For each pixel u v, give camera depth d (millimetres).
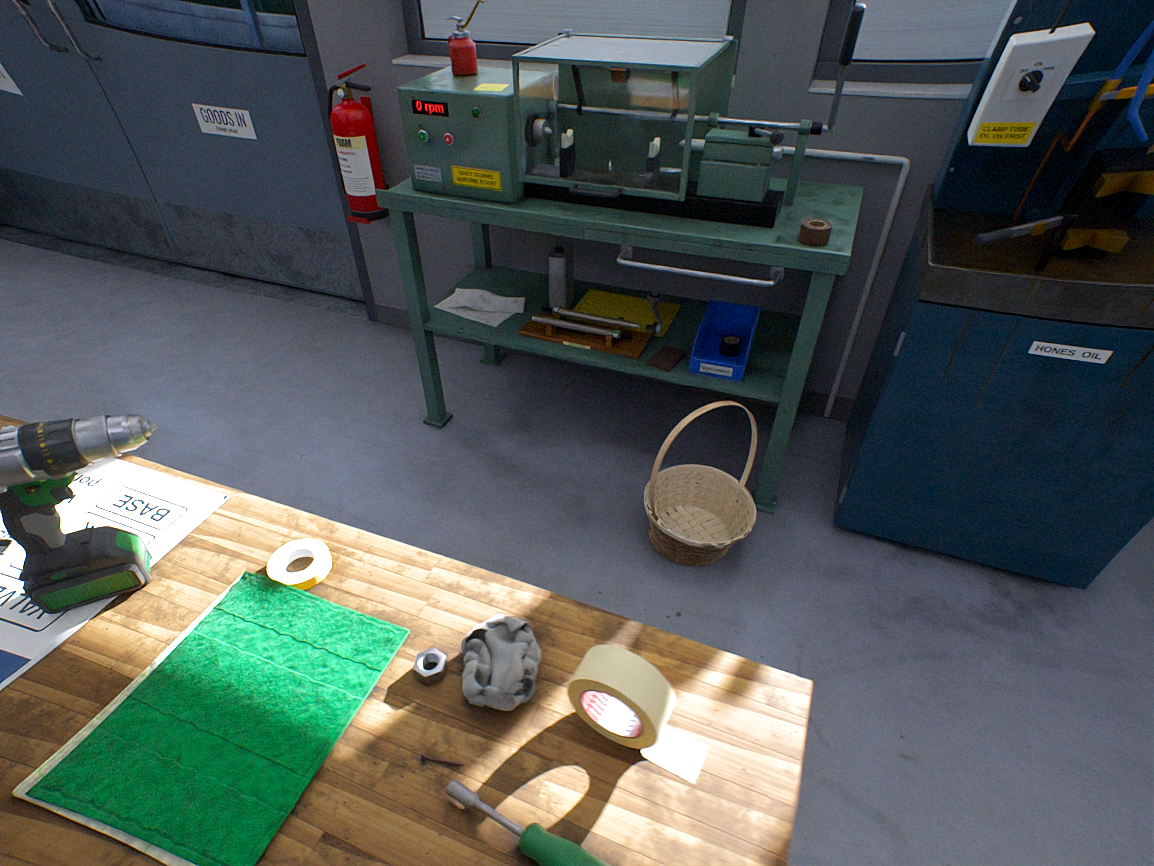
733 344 1938
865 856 1327
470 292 2264
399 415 2465
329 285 3165
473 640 689
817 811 1389
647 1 1955
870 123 1817
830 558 1907
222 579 795
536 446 2313
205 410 2506
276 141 2779
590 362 1976
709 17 1919
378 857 563
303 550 812
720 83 1744
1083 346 1424
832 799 1406
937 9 1737
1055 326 1419
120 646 726
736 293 2255
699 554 1832
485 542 1969
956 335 1505
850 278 2084
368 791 604
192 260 3441
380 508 2088
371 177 2390
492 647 677
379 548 827
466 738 640
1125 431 1500
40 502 694
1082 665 1647
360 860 562
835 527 1999
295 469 2239
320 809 593
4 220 3848
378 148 2393
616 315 2168
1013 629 1721
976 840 1355
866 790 1420
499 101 1665
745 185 1635
